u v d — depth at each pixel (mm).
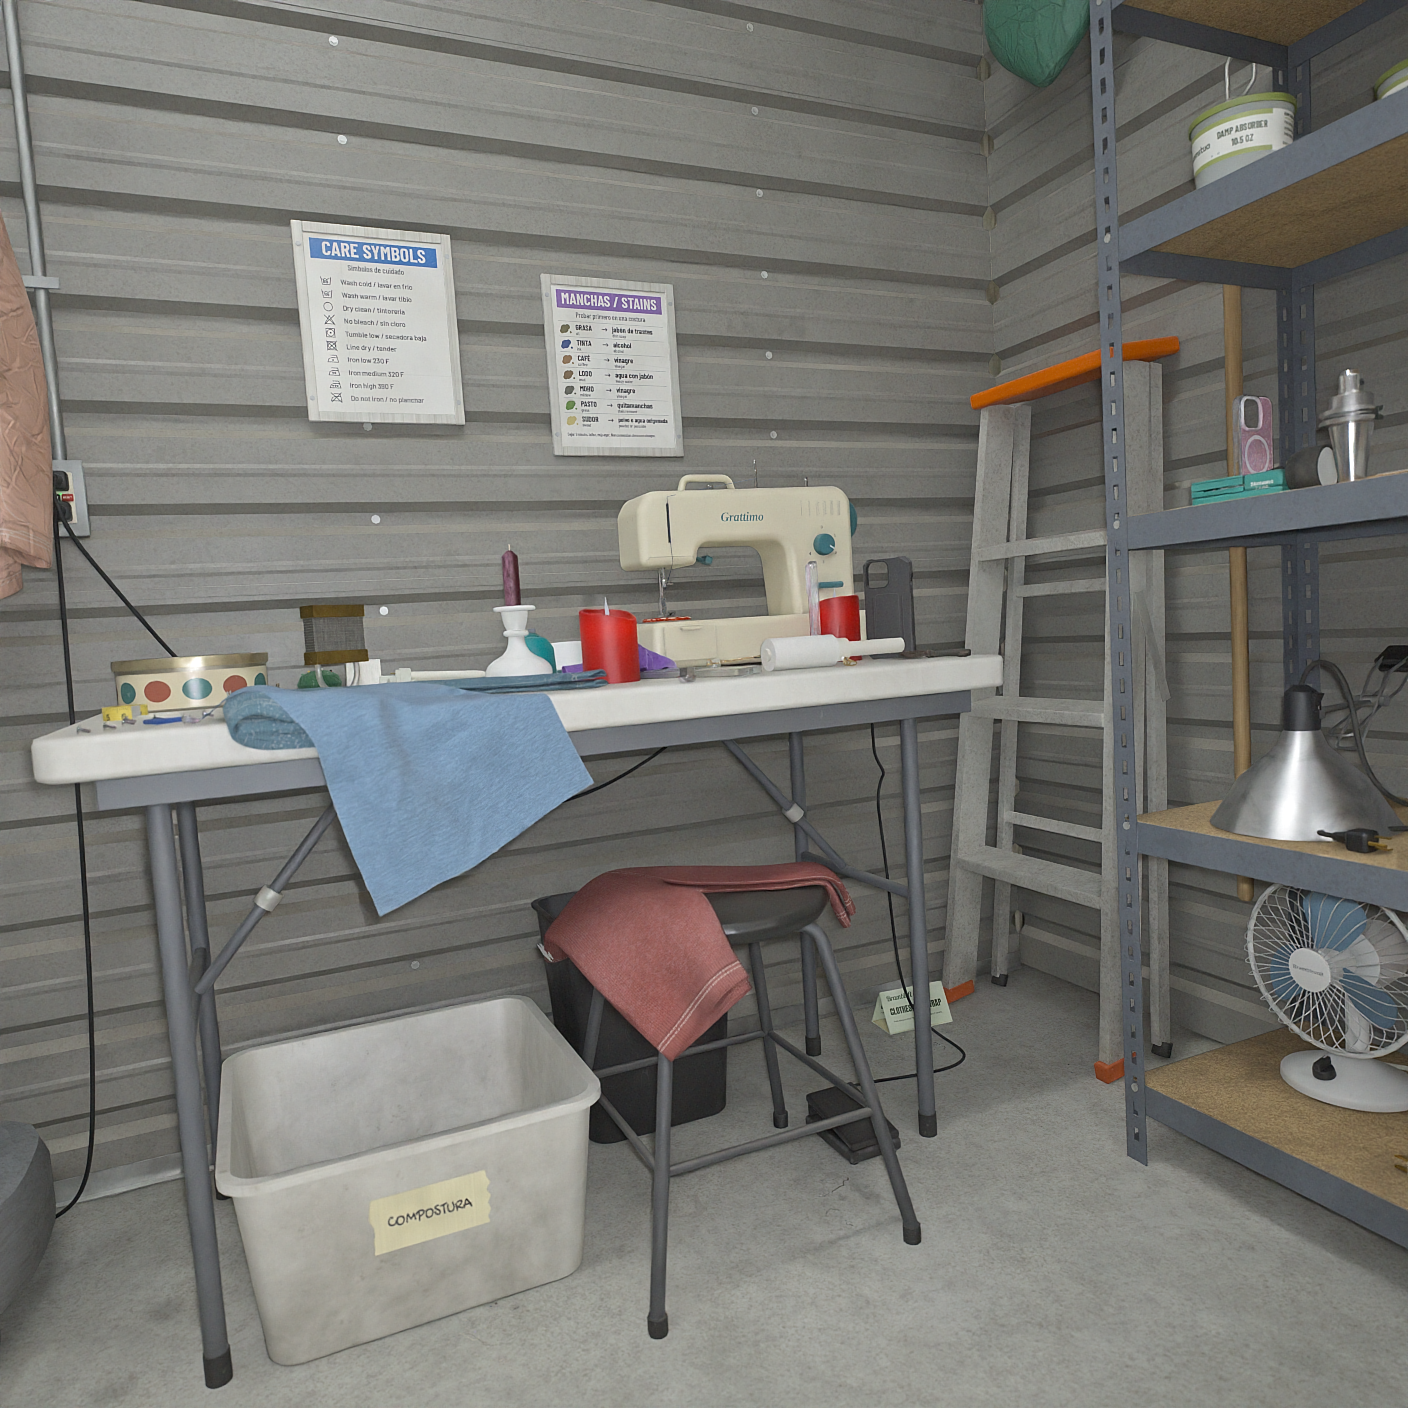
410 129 1674
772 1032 1571
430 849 1092
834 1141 1540
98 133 1493
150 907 1577
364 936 1697
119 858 1547
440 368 1702
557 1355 1145
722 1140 1601
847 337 2027
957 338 2137
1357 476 1165
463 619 1747
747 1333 1161
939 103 2091
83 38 1480
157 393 1539
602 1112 1599
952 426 2148
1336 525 1507
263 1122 1465
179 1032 1098
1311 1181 1219
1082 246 1957
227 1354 1136
